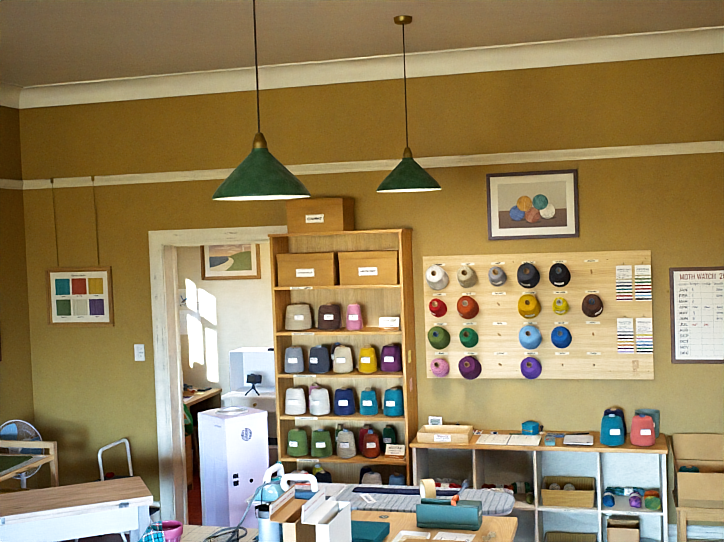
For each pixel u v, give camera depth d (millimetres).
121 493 4915
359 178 6064
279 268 5907
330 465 6178
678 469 5565
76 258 6630
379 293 6036
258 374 7892
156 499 6555
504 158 5799
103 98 6501
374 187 6040
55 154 6634
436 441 5603
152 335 6503
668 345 5614
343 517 3055
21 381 6645
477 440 5589
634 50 5568
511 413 5879
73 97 6557
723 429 5556
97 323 6588
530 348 5715
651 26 5271
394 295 6011
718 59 5467
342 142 6082
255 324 8337
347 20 4851
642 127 5594
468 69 5836
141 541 3719
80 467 6701
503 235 5828
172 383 6528
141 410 6553
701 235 5537
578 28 5254
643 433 5300
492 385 5902
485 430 5900
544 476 5760
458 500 3728
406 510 4020
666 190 5576
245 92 6240
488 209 5837
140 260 6500
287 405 5947
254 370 8289
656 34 5438
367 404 5809
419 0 4484
